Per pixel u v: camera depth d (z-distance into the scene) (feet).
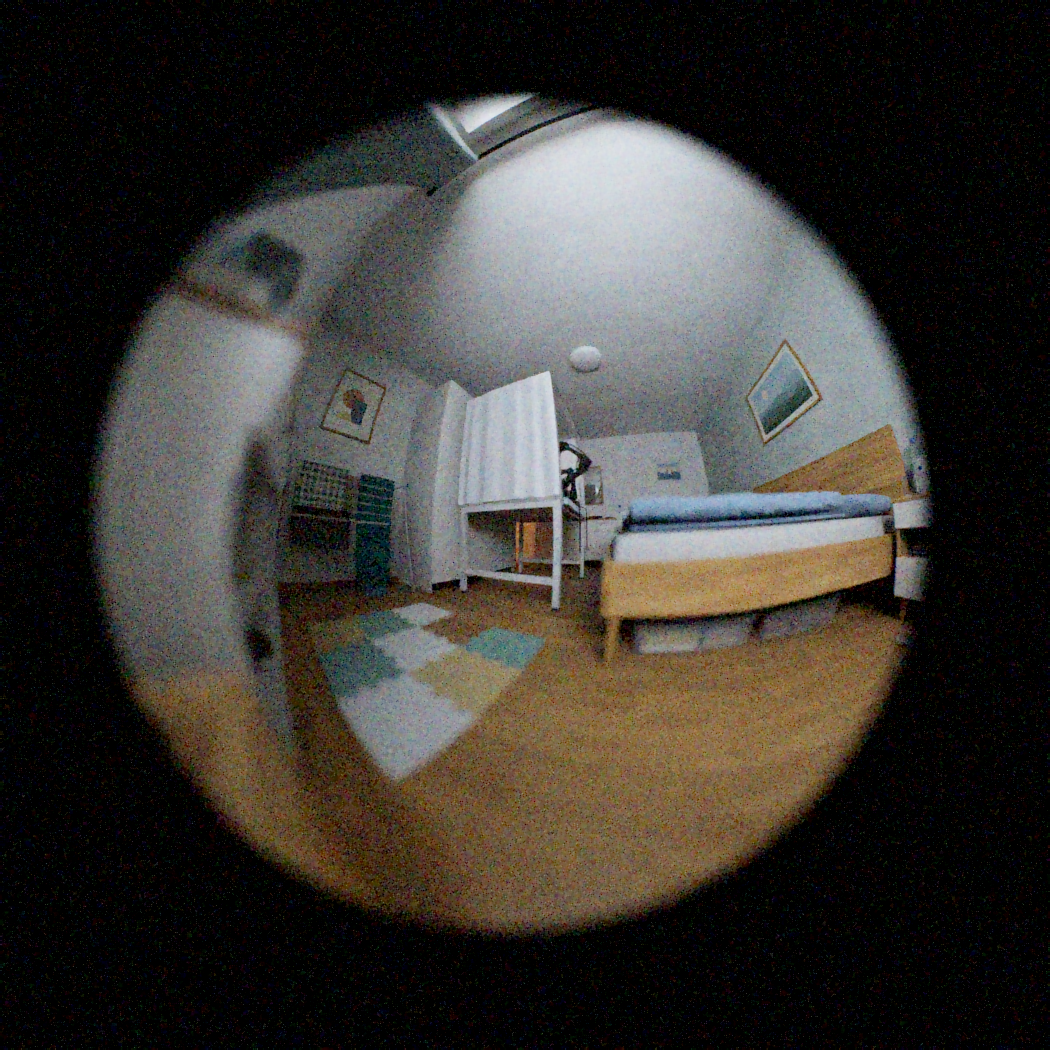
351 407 4.166
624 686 1.311
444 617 3.293
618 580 1.838
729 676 0.764
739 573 1.109
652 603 1.612
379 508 4.099
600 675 1.588
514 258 2.027
